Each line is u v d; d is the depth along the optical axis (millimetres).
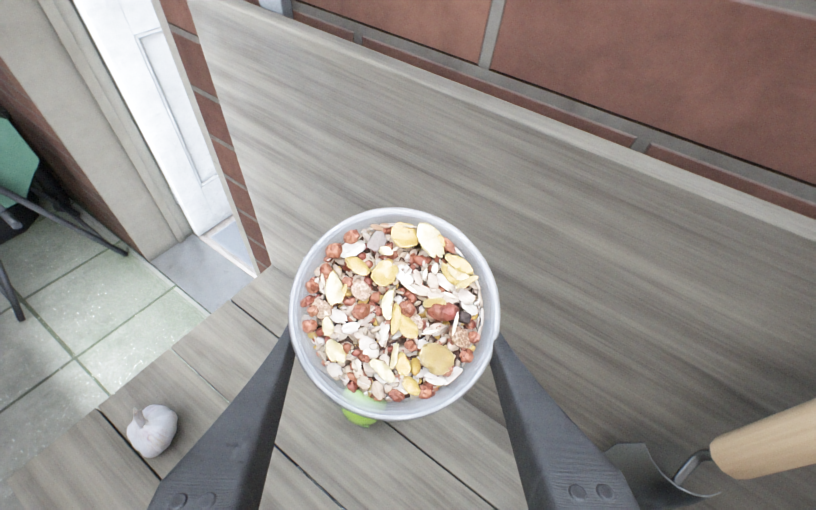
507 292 350
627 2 199
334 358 167
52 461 476
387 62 283
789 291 210
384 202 377
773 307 220
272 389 143
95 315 1533
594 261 274
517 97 264
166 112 1402
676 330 268
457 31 261
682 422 320
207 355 572
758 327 233
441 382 167
